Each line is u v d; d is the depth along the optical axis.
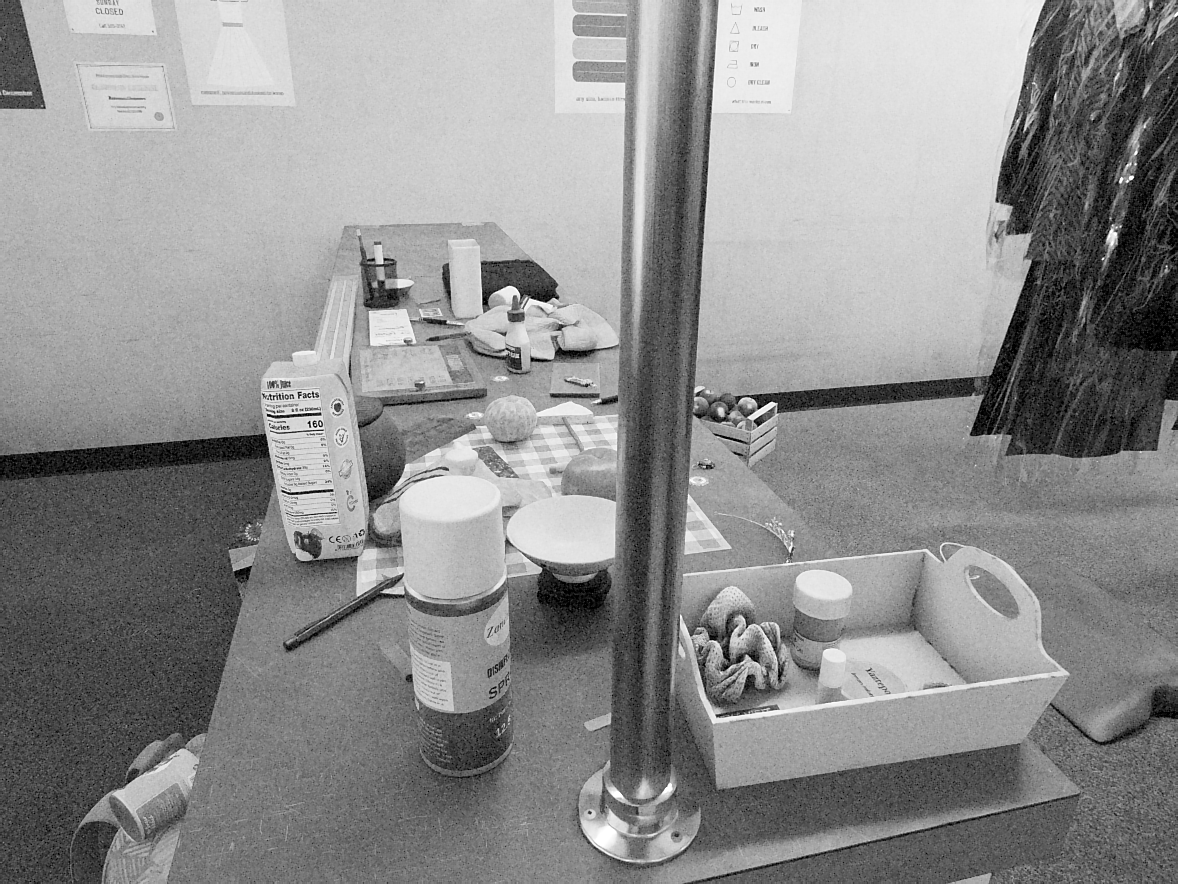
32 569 2.447
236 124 2.771
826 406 3.813
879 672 0.592
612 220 3.222
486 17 2.833
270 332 3.064
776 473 3.132
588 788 0.512
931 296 3.728
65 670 2.011
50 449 3.031
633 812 0.471
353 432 0.740
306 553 0.766
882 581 0.667
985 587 2.290
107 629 2.169
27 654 2.068
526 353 1.313
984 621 0.596
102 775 1.696
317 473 0.732
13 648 2.091
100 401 3.009
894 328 3.746
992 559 0.594
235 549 2.187
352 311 1.717
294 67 2.748
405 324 1.587
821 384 3.765
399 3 2.751
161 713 1.871
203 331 3.003
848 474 3.128
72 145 2.677
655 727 0.452
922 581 0.669
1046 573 2.432
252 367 3.097
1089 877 1.486
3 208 2.698
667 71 0.319
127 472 3.099
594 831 0.482
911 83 3.309
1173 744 1.801
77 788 1.664
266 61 2.719
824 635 0.603
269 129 2.801
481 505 0.470
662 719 0.452
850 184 3.415
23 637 2.134
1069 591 2.241
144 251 2.852
